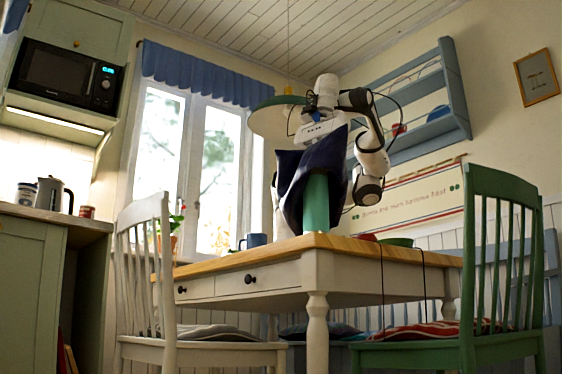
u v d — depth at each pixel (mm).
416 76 2840
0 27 507
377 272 1357
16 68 2242
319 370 1108
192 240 2821
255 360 1326
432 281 1520
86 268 1984
